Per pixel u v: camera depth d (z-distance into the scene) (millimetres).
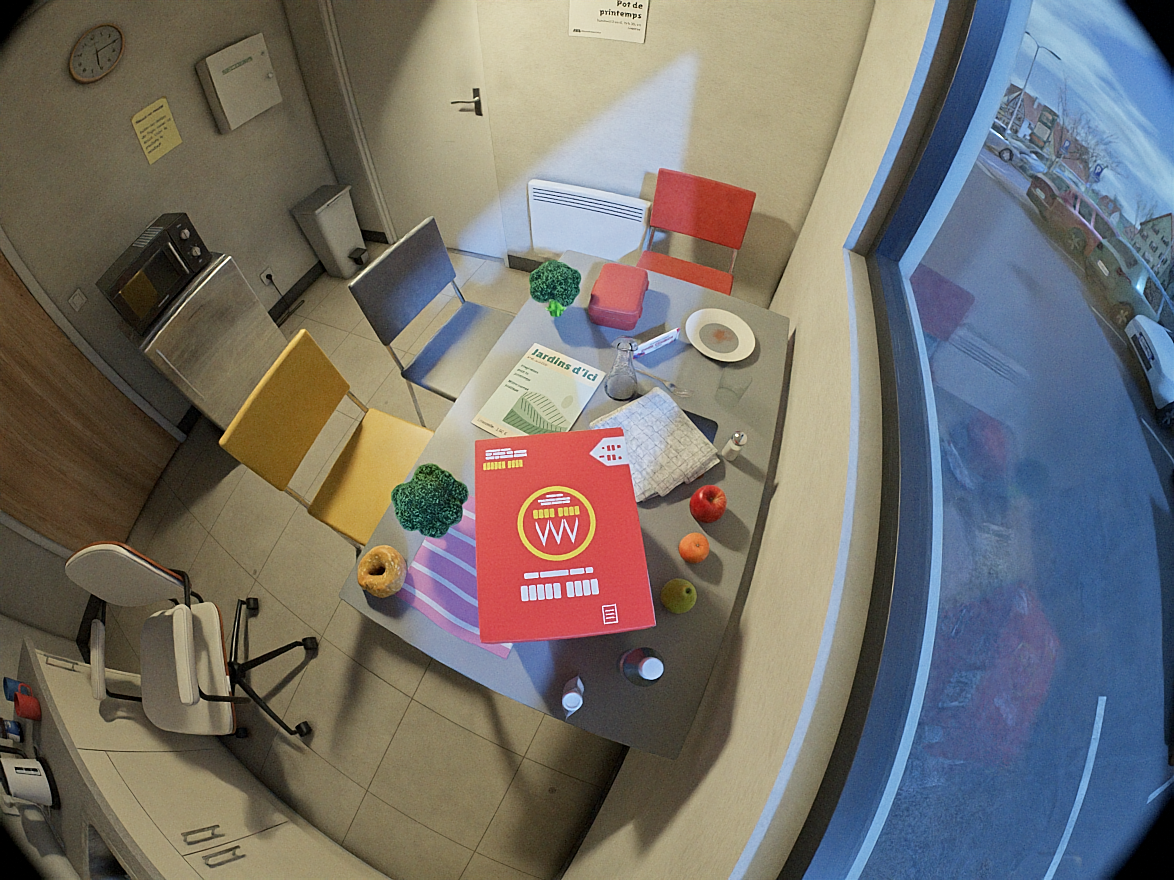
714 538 813
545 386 999
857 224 769
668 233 1764
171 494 1582
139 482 1482
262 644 1268
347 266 2307
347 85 1542
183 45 712
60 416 910
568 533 562
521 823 1005
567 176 1703
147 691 706
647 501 856
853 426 575
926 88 428
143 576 691
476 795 1055
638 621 503
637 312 1041
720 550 800
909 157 571
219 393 1421
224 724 732
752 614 697
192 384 1265
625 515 575
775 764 358
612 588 525
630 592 522
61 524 947
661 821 541
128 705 663
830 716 369
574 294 1019
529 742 1168
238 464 1689
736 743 483
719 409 972
